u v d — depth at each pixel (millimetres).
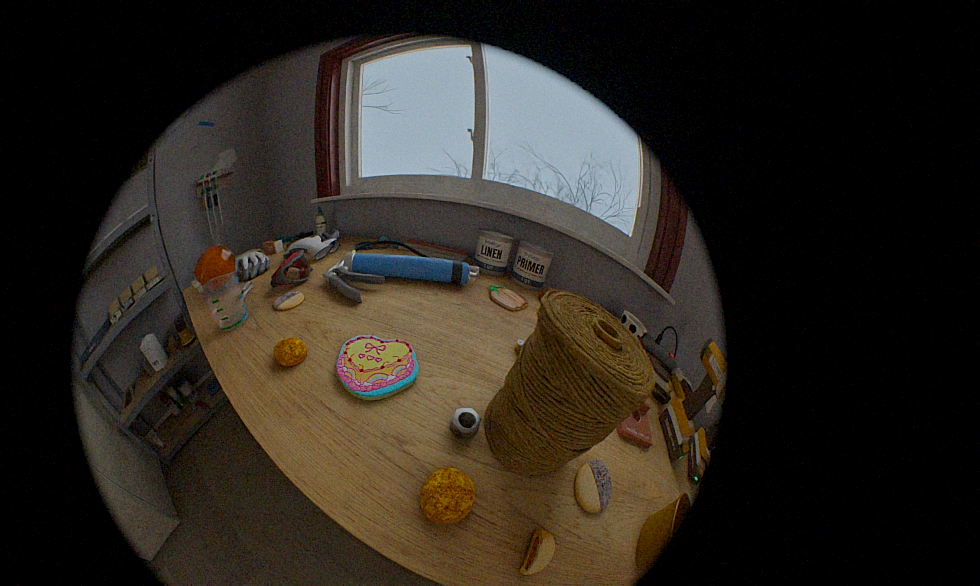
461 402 247
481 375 278
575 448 118
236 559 472
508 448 178
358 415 233
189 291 577
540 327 134
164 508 402
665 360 285
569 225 433
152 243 462
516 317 389
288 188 888
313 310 391
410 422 228
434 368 286
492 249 498
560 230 394
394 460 196
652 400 216
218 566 388
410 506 163
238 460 894
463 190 569
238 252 1080
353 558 625
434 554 128
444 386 265
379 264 458
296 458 190
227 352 303
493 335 342
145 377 606
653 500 82
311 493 166
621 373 79
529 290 498
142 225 319
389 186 696
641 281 314
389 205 709
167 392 884
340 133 570
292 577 497
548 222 403
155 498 382
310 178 777
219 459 868
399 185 674
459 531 143
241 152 614
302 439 207
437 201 606
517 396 159
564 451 126
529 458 161
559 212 428
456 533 141
